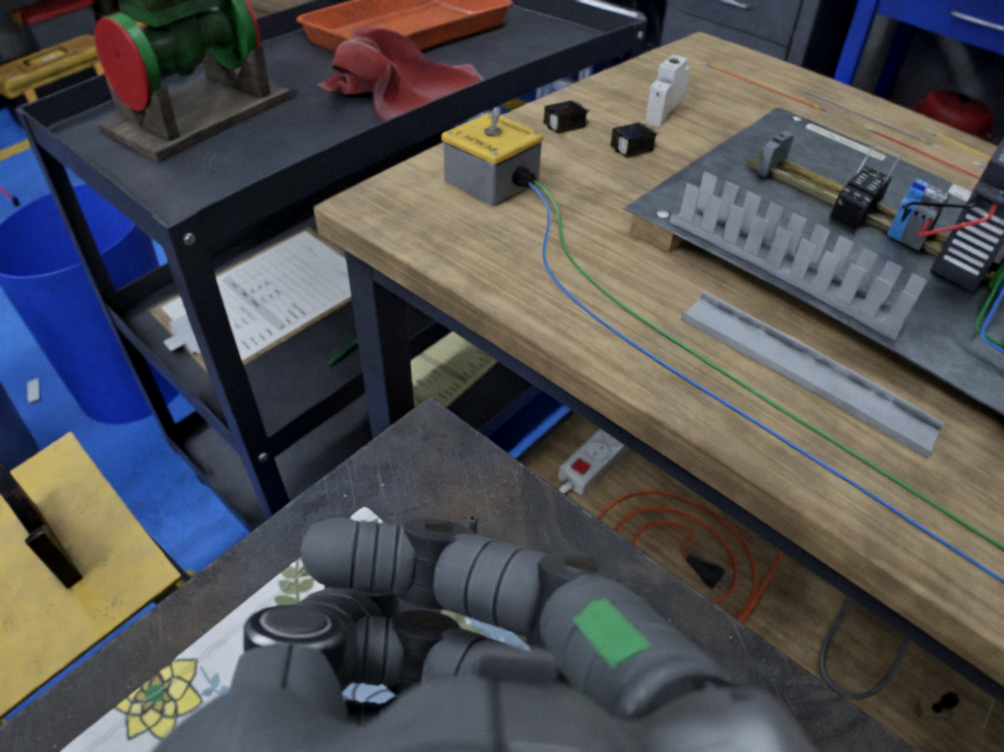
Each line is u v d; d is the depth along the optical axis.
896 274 0.465
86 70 2.632
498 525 0.461
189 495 1.425
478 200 0.611
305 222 1.266
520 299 0.520
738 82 0.816
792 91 0.808
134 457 1.488
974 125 1.819
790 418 0.446
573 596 0.201
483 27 1.034
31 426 1.543
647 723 0.127
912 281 0.459
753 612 1.029
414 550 0.238
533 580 0.219
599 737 0.104
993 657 0.344
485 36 1.030
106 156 0.784
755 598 1.038
